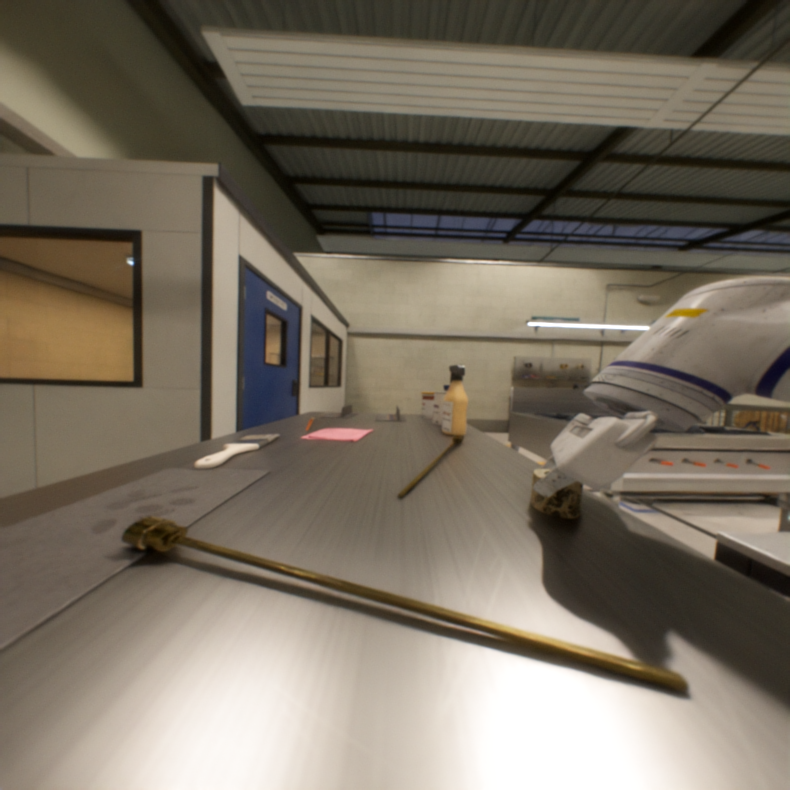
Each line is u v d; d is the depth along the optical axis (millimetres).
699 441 868
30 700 104
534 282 4486
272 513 258
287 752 91
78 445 1311
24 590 154
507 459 482
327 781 85
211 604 151
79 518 234
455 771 88
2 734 94
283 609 149
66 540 202
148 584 164
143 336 1289
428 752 92
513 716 103
